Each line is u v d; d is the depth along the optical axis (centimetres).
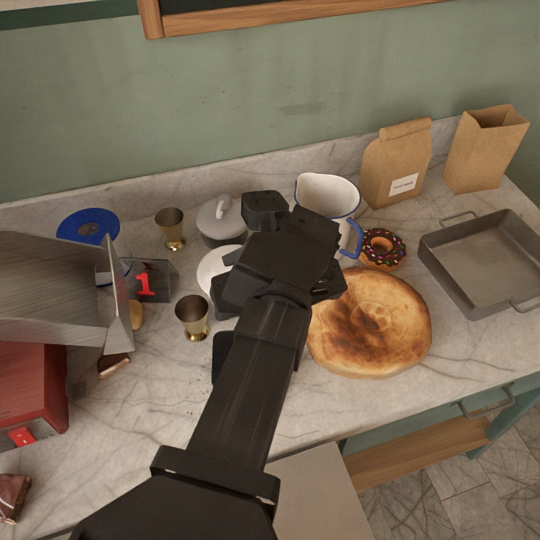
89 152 82.6
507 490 139.4
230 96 83.5
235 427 24.6
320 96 89.7
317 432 67.9
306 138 96.2
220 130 88.0
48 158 80.9
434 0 80.0
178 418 68.9
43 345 65.8
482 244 92.4
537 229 95.8
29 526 59.5
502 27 91.5
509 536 131.5
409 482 140.4
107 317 80.3
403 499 137.3
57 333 59.8
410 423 80.8
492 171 99.4
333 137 98.4
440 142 107.9
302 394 71.7
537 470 143.3
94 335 62.6
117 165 86.4
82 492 62.2
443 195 102.2
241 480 21.8
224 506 20.9
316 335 74.3
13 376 62.7
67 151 81.1
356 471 125.1
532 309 77.4
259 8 71.5
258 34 76.7
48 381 62.8
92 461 64.8
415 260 89.8
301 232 37.0
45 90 72.4
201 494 21.2
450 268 88.2
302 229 37.6
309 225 38.3
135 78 75.5
